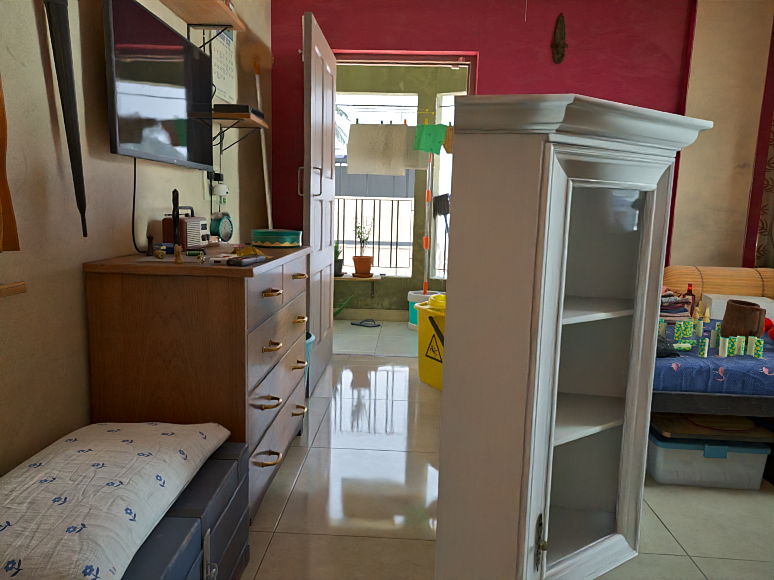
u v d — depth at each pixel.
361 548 1.616
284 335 1.962
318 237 2.988
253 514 1.663
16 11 1.237
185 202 2.159
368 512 1.805
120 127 1.518
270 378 1.783
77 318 1.487
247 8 2.867
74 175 1.394
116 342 1.511
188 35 2.134
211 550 1.211
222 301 1.482
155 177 1.904
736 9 3.161
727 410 1.920
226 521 1.314
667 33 3.235
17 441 1.280
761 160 3.307
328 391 2.966
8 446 1.253
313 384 2.959
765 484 2.087
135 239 1.781
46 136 1.343
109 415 1.541
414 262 4.760
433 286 4.764
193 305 1.487
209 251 1.922
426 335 3.091
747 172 3.276
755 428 2.055
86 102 1.499
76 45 1.451
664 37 3.239
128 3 1.545
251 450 1.600
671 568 1.574
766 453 2.002
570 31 3.257
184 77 1.923
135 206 1.774
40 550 0.887
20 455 1.292
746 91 3.217
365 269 4.617
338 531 1.696
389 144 4.215
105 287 1.491
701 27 3.181
